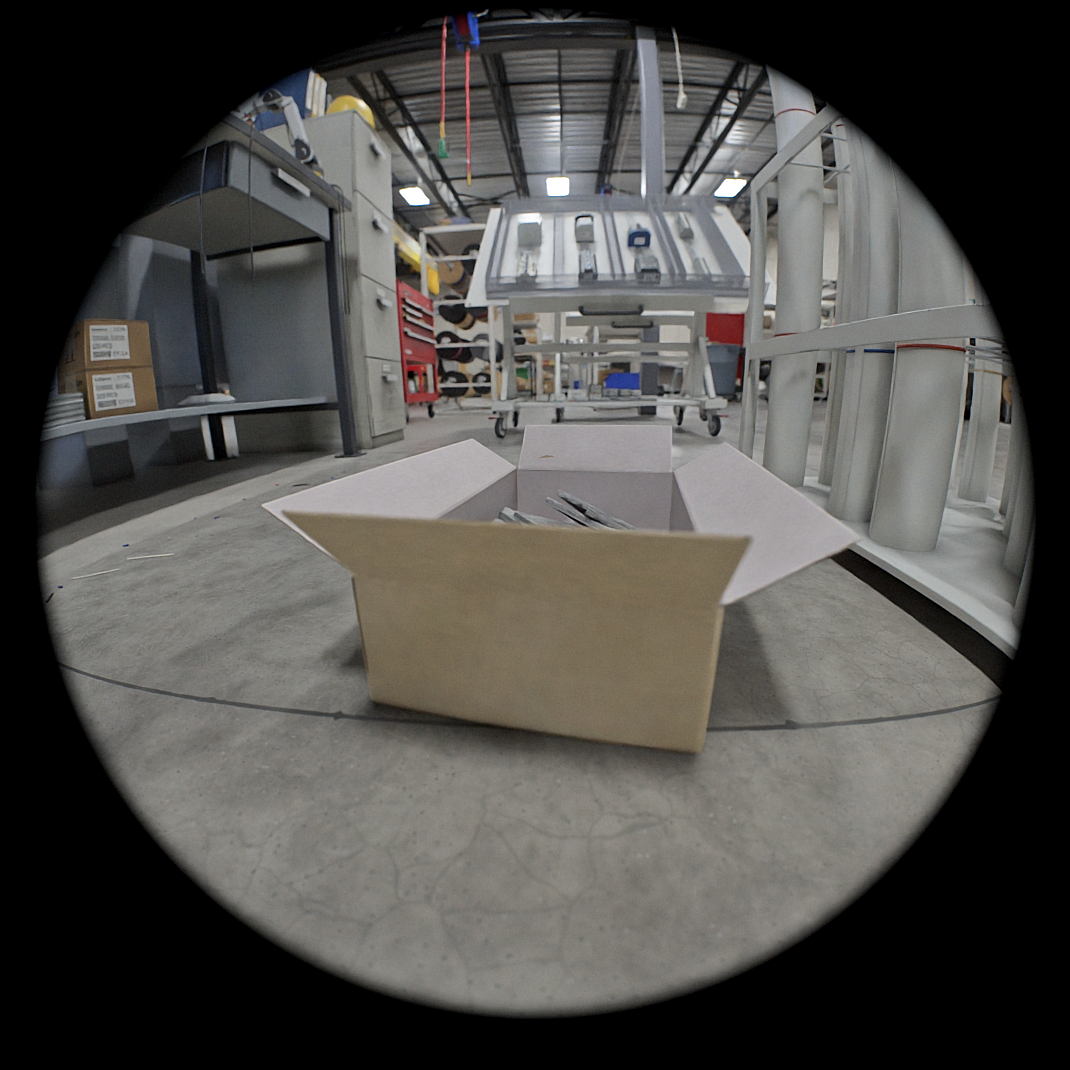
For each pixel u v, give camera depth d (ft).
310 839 0.687
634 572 0.709
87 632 1.286
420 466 1.615
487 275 6.319
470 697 0.969
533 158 22.937
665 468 2.056
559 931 0.554
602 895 0.605
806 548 0.774
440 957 0.513
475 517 1.687
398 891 0.610
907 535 1.542
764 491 1.147
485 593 0.885
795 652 1.207
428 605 0.927
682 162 22.751
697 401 6.756
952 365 1.339
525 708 0.941
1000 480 3.489
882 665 1.111
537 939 0.543
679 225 7.101
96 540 2.266
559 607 0.853
